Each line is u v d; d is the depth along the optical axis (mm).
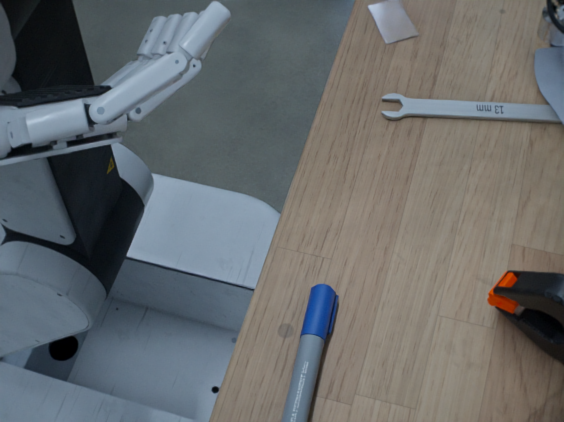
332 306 610
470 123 703
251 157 1821
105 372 1341
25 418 1137
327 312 603
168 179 1337
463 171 678
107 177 934
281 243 653
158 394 1317
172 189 1324
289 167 1801
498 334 602
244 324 619
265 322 618
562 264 628
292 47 1983
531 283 559
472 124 702
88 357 1357
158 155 1839
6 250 937
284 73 1941
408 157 688
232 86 1930
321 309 602
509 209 656
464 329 605
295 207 669
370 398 583
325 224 659
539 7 770
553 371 584
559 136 691
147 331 1376
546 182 668
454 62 740
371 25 769
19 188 836
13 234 946
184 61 431
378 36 761
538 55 712
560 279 544
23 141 435
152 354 1353
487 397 577
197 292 1294
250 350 607
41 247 925
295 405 566
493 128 699
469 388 582
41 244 925
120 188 983
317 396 586
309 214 665
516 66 733
